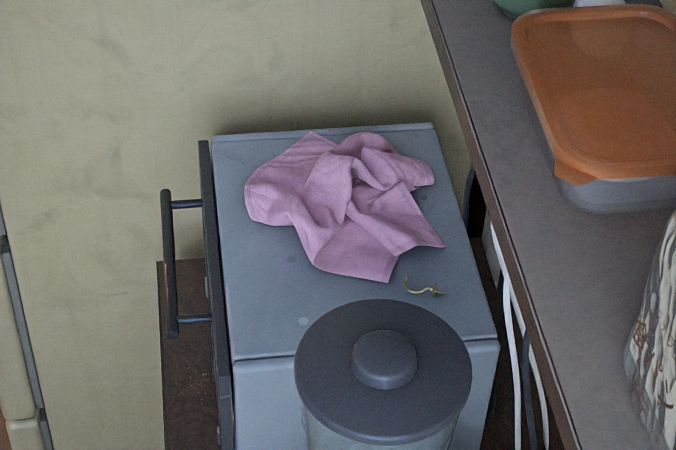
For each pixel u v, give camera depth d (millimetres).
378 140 1373
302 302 1222
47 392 1871
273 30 1454
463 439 1292
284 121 1556
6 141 1516
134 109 1509
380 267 1248
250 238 1283
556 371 695
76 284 1713
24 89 1464
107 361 1839
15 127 1503
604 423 670
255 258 1262
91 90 1479
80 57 1443
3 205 1591
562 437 682
